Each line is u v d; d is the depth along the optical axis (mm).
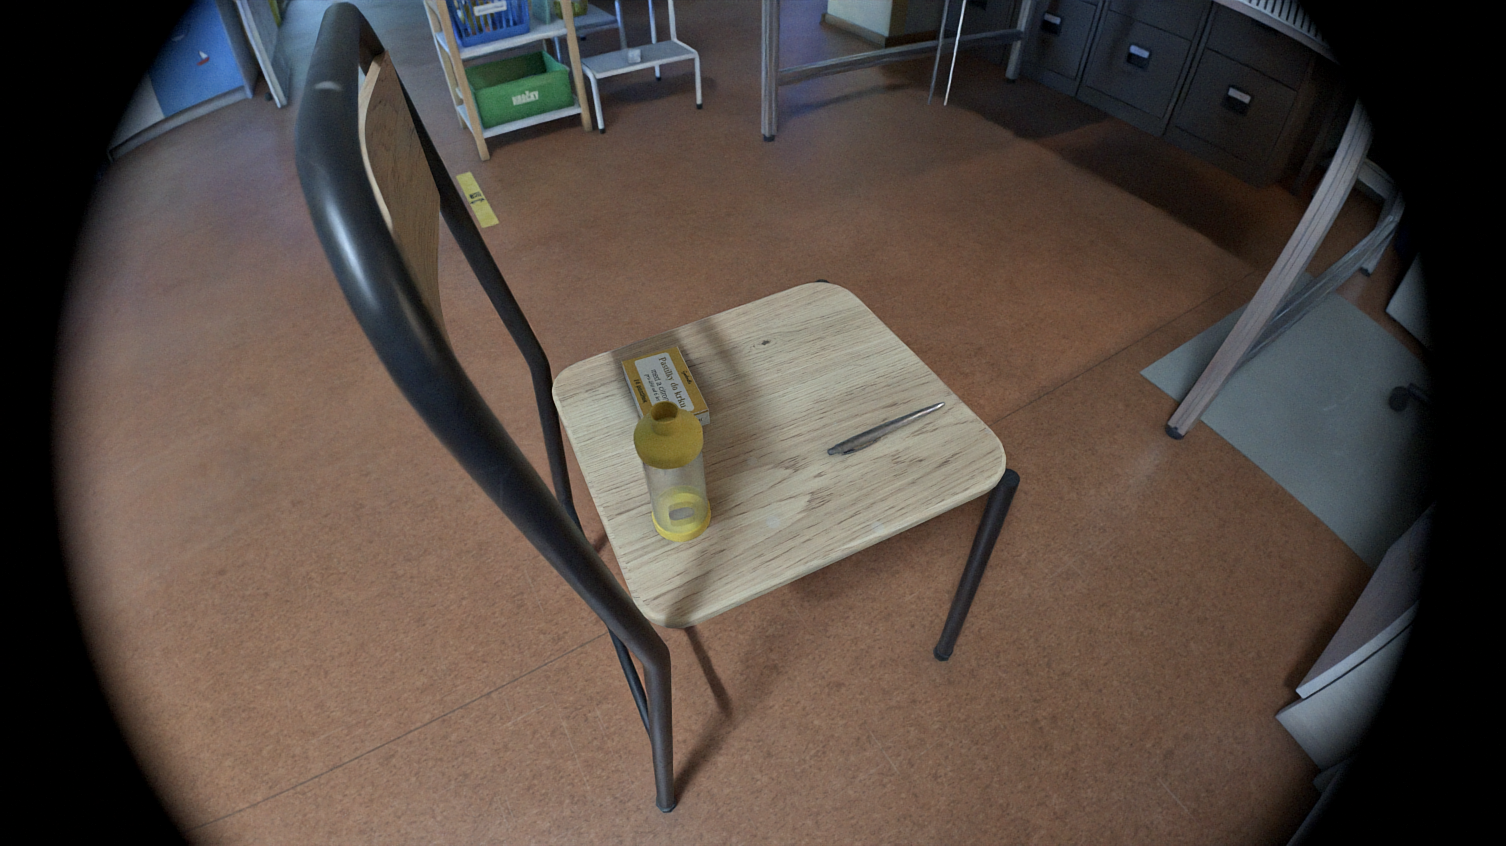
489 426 219
